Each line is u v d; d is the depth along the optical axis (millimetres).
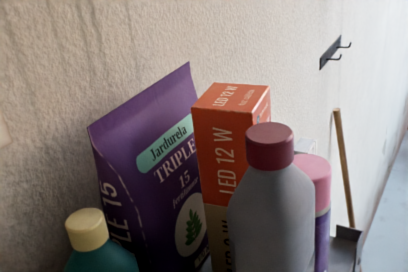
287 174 359
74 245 409
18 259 440
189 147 510
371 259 2504
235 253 380
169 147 485
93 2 467
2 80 391
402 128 3361
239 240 369
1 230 417
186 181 504
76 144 481
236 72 784
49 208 463
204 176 478
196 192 528
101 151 419
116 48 509
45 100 435
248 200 360
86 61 473
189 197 515
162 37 581
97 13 475
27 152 427
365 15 1601
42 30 418
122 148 437
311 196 379
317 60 1188
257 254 366
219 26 704
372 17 1713
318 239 475
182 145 500
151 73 573
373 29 1769
